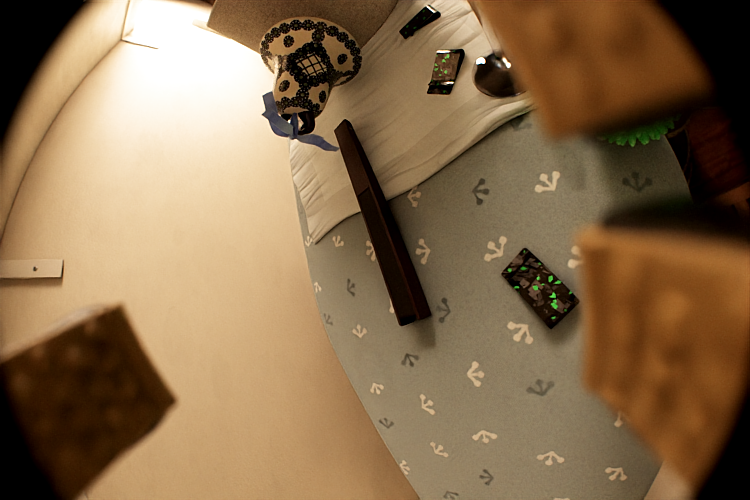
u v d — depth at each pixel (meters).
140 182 0.236
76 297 0.141
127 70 0.215
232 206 0.353
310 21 0.143
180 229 0.274
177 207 0.278
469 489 0.149
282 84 0.178
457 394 0.166
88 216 0.168
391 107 0.204
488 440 0.145
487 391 0.150
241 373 0.276
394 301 0.185
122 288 0.192
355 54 0.192
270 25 0.174
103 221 0.185
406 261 0.188
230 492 0.187
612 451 0.081
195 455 0.184
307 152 0.304
